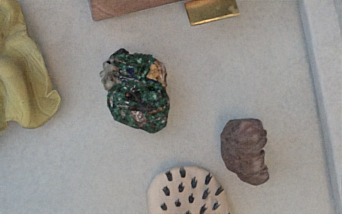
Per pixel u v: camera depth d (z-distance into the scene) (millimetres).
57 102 564
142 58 562
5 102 563
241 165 531
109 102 547
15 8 561
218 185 552
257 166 530
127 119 542
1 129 558
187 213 531
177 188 547
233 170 559
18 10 568
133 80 548
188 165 557
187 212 542
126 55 564
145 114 535
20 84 548
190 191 547
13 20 565
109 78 552
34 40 557
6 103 558
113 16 585
